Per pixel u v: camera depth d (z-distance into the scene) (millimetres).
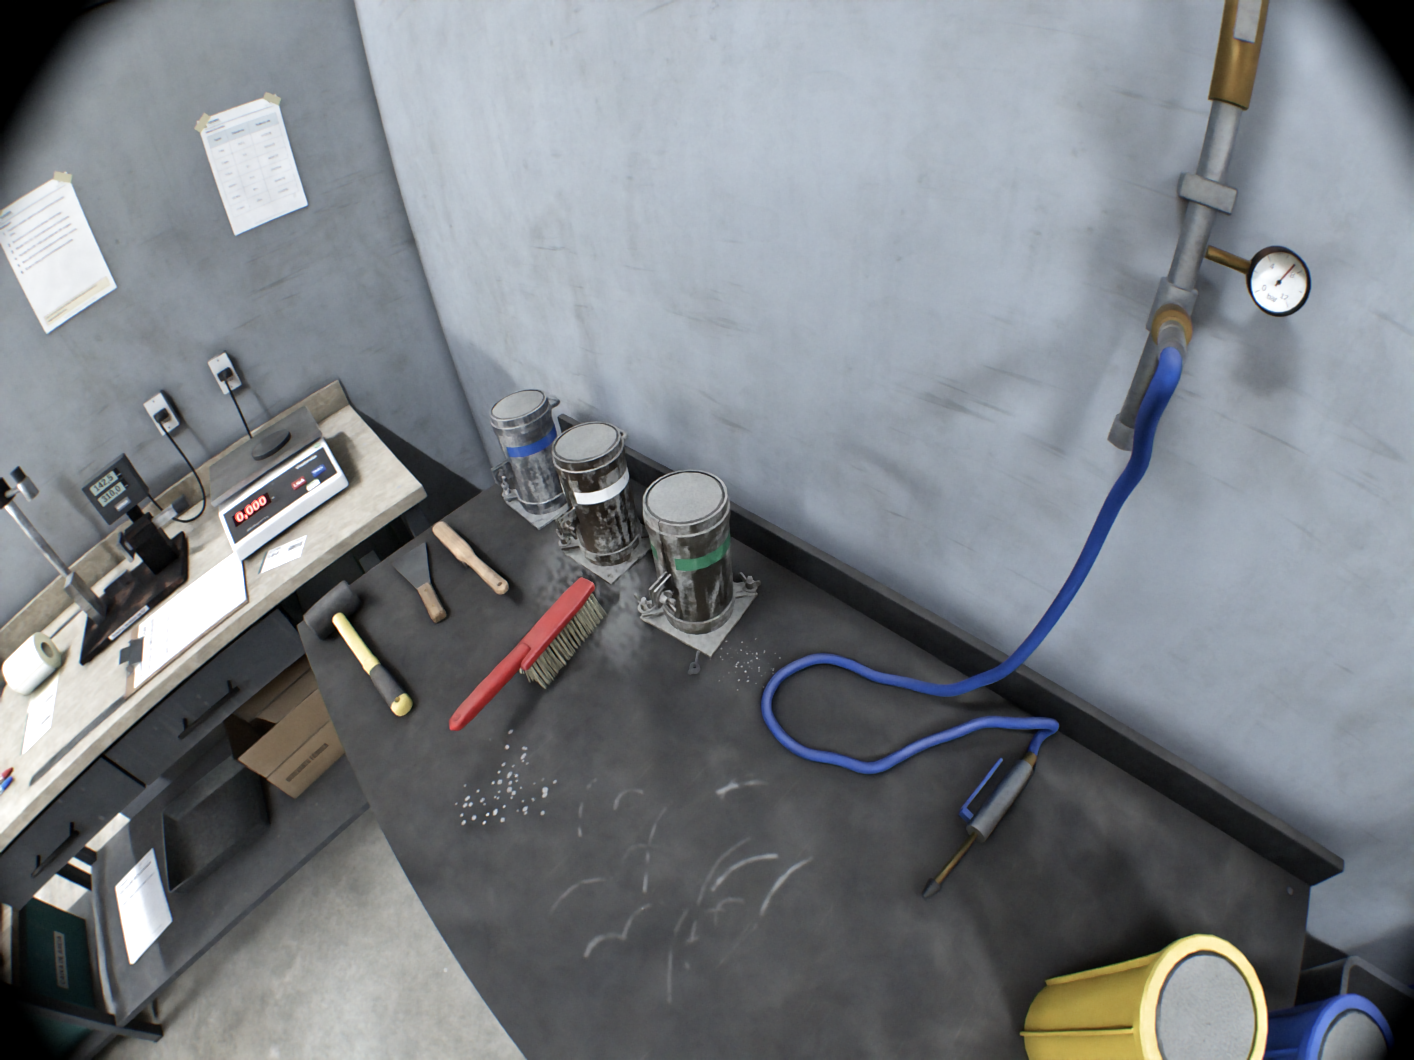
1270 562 337
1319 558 297
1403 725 260
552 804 577
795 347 626
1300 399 264
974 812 531
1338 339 221
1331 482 267
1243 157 214
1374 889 313
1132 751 507
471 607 806
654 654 724
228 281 916
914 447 586
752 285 615
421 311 1383
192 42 566
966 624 673
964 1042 365
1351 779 321
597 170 666
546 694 687
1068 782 536
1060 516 493
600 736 640
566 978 439
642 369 871
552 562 866
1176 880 424
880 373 563
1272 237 227
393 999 951
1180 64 208
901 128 386
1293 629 338
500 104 707
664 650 728
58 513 735
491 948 457
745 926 473
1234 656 400
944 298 460
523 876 515
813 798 567
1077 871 461
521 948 459
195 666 688
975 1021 377
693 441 886
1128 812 494
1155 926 396
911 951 437
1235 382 301
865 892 486
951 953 429
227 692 776
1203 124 222
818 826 543
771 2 374
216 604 755
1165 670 474
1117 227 312
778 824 549
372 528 908
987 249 402
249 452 943
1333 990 273
